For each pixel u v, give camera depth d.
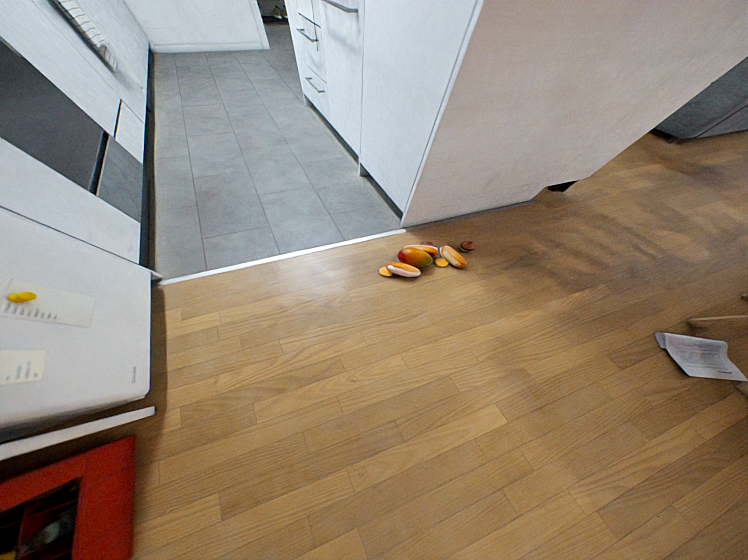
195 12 2.141
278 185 1.195
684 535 0.533
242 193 1.146
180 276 0.862
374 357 0.727
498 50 0.458
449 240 1.028
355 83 0.914
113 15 1.573
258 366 0.697
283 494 0.542
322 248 0.968
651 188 1.331
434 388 0.685
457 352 0.748
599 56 0.541
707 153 1.607
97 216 0.688
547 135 0.755
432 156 0.681
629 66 0.595
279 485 0.550
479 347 0.760
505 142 0.723
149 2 2.013
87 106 0.872
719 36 0.604
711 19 0.540
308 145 1.431
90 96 0.918
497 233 1.066
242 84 1.937
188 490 0.538
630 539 0.525
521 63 0.498
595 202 1.233
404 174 0.831
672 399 0.697
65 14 1.007
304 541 0.501
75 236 0.592
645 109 0.799
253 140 1.436
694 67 0.682
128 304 0.627
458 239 1.034
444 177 0.796
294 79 2.056
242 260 0.916
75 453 0.566
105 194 0.759
